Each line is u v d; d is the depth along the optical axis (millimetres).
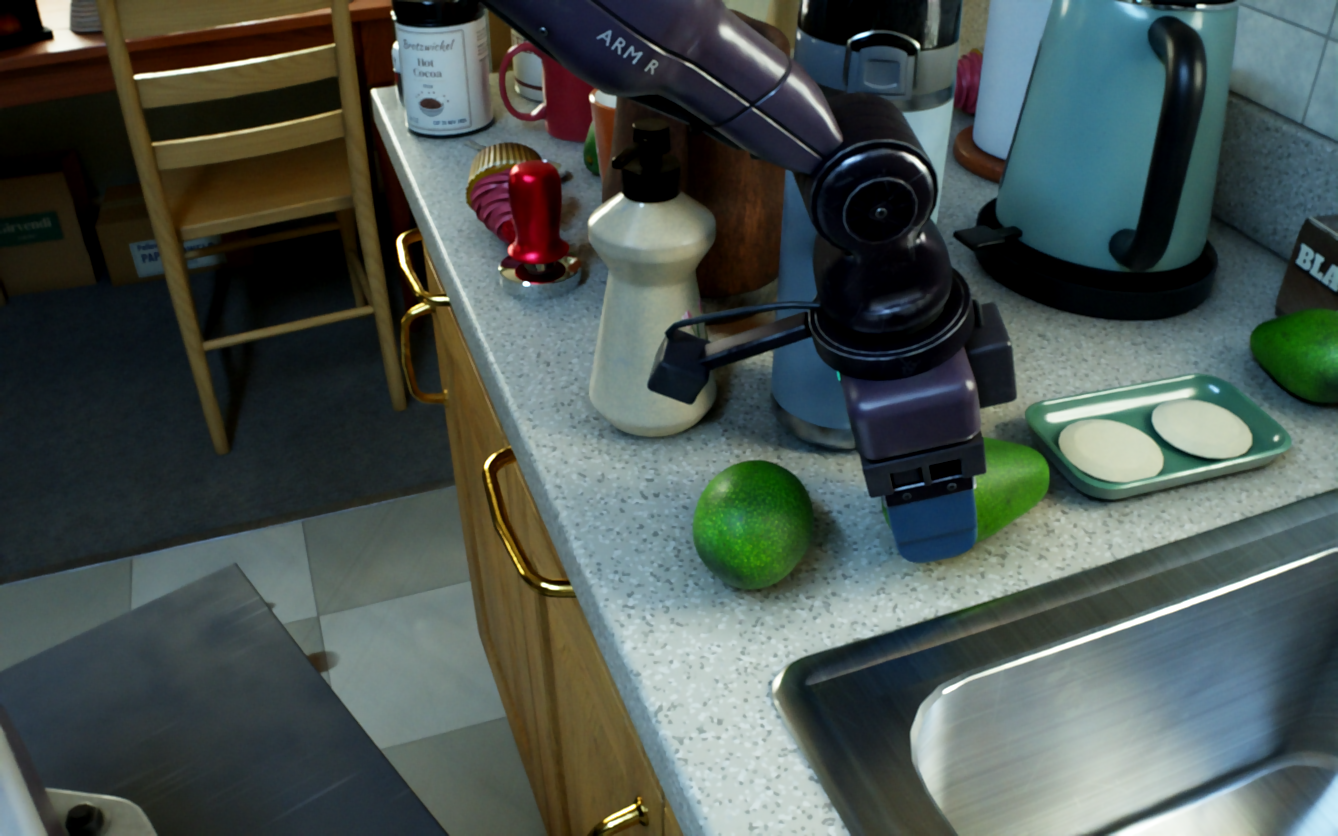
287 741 658
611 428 642
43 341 2457
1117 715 558
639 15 350
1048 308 764
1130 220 722
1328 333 636
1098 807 604
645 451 625
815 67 507
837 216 408
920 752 490
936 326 451
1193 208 728
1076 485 591
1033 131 745
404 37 961
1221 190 882
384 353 2169
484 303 759
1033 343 725
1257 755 652
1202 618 542
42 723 661
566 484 600
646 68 363
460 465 1336
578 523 575
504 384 678
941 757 512
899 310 439
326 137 1898
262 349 2429
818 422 611
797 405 613
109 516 1958
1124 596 530
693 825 442
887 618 521
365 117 2817
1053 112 723
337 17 1758
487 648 1520
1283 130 808
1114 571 542
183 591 761
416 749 1560
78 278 2661
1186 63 611
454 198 900
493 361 700
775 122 391
